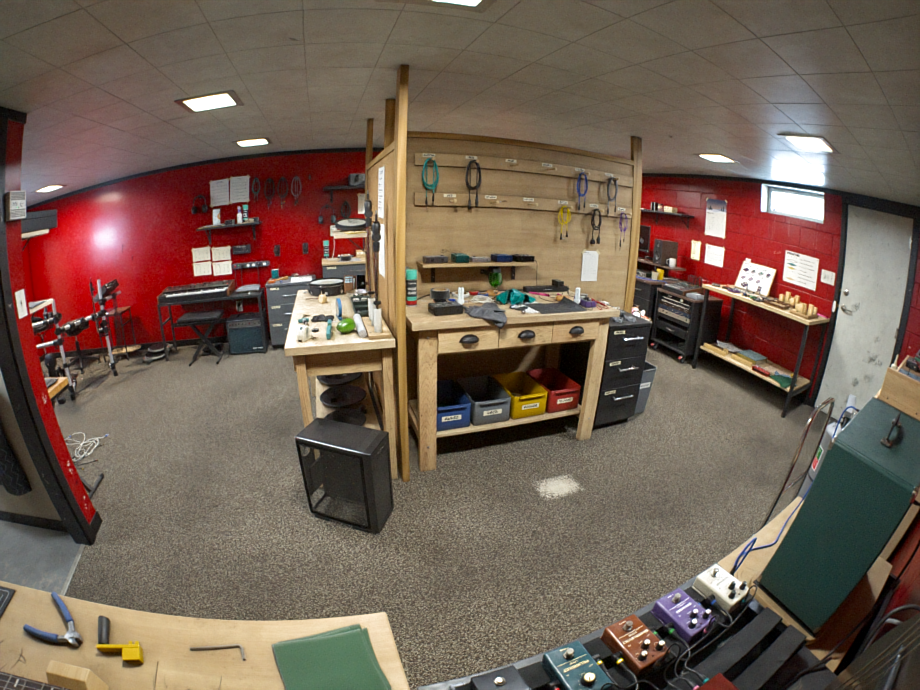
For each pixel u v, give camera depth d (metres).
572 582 1.425
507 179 2.425
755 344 3.391
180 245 3.675
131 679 0.235
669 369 3.642
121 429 2.246
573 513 1.853
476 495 2.016
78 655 0.223
